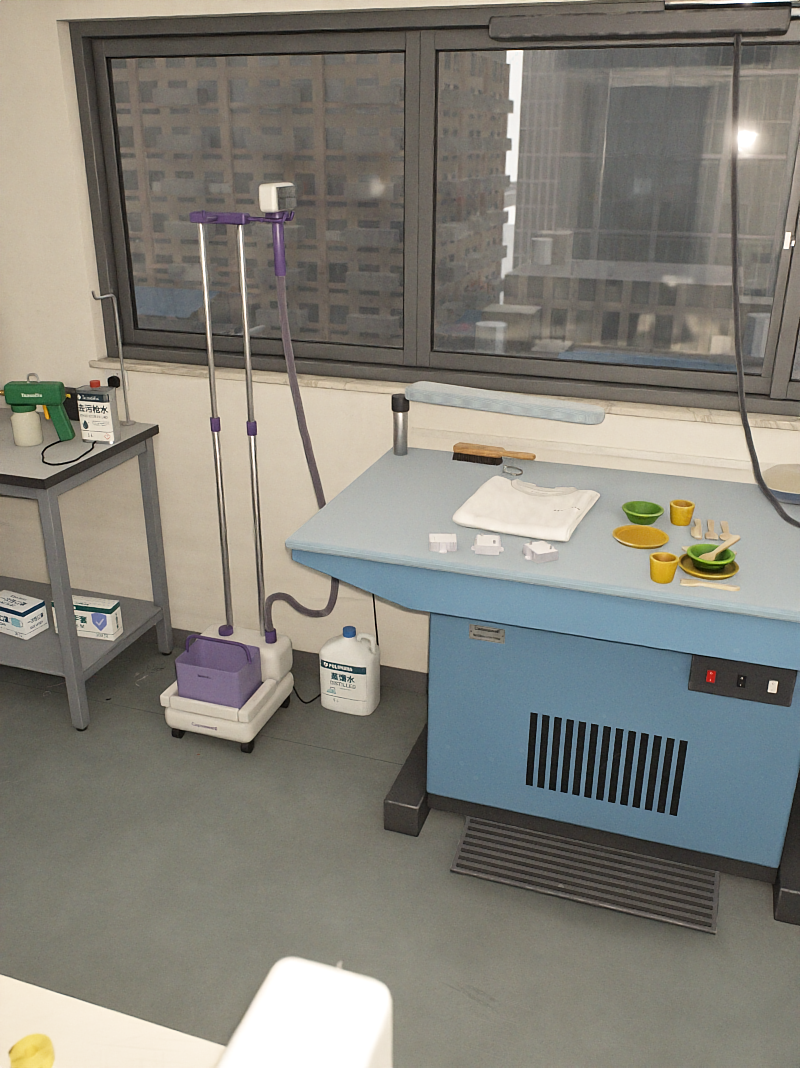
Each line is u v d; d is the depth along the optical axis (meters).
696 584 1.940
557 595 2.012
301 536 2.176
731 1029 1.979
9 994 1.125
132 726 2.985
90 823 2.561
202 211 2.452
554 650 2.245
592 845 2.295
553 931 2.222
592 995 2.056
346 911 2.275
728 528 2.221
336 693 3.039
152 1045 1.063
